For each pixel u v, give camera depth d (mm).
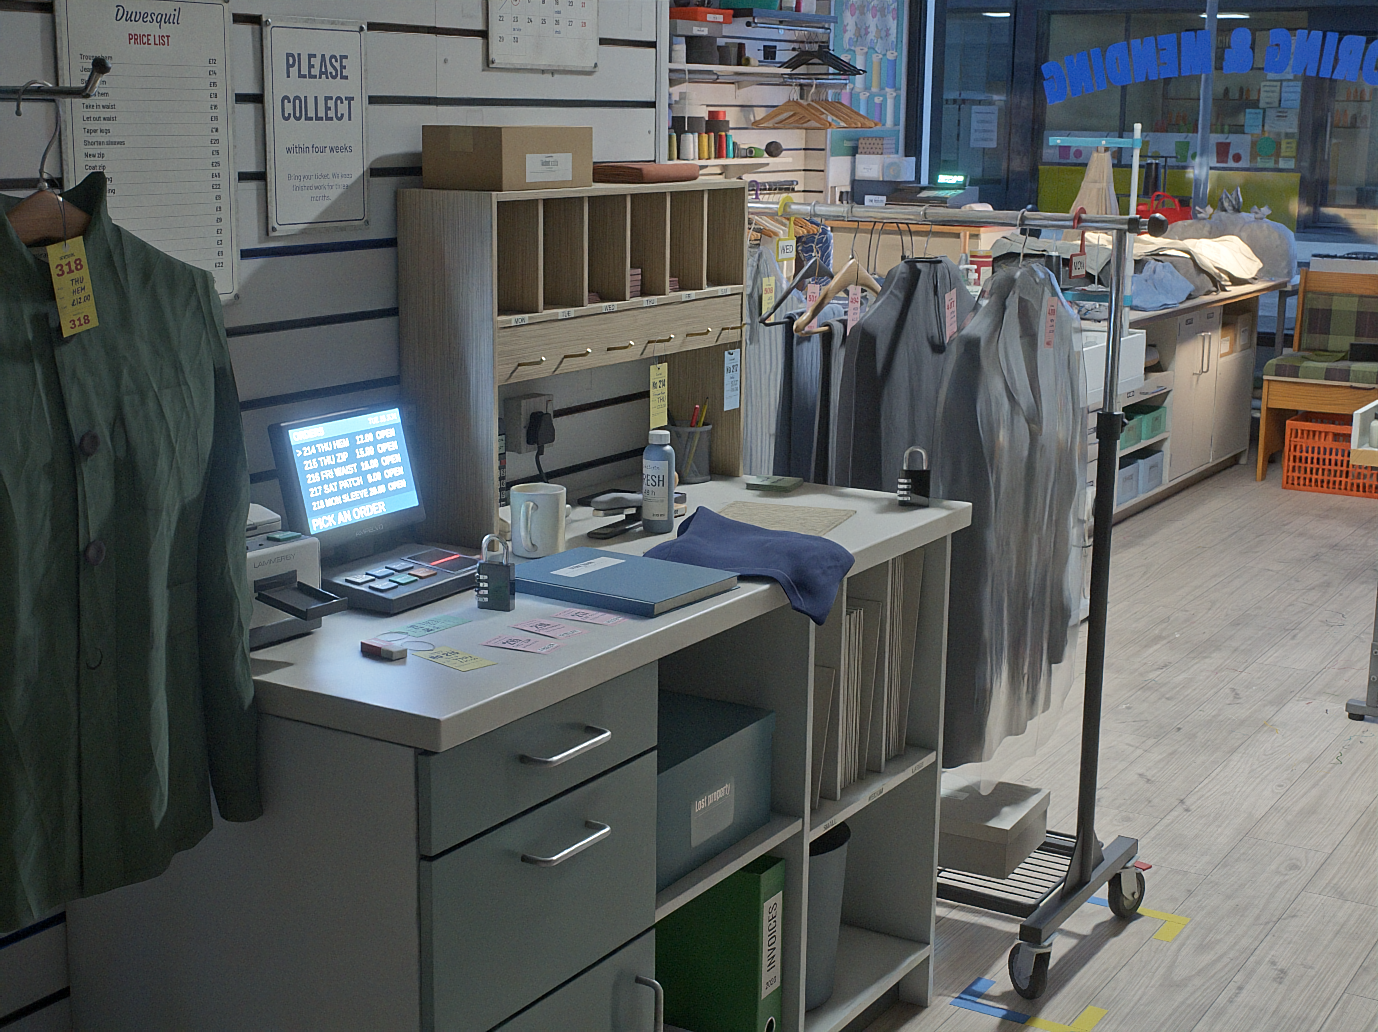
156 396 2005
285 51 2582
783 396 3623
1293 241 8687
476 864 2171
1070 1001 3445
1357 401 8066
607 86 3237
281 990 2252
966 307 3653
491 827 2204
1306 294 8589
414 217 2797
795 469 3667
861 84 9591
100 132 2334
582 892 2367
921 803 3351
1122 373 5745
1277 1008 3428
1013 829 3546
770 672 2896
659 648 2423
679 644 2463
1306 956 3642
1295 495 8035
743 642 2912
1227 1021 3377
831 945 3134
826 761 3064
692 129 8264
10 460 1849
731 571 2678
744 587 2637
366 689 2157
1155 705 5168
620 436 3396
